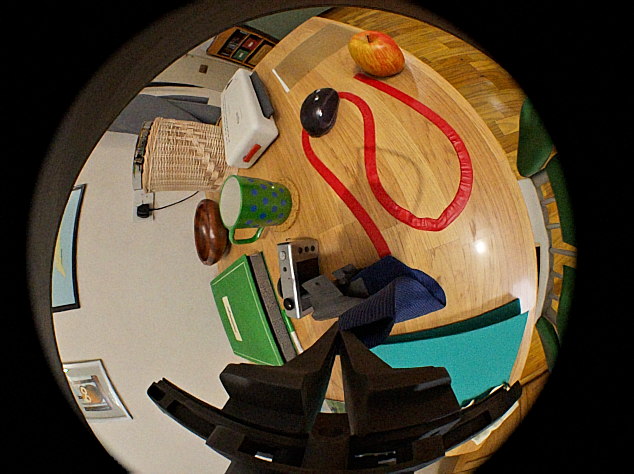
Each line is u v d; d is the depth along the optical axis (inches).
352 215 8.56
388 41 2.52
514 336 2.41
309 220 10.52
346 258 9.15
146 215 16.45
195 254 21.57
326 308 7.13
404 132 5.80
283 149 11.18
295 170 10.71
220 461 10.27
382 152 6.83
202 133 11.64
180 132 10.21
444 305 5.47
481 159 3.58
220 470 8.88
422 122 5.02
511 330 2.58
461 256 5.14
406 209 6.65
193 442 10.15
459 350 4.58
